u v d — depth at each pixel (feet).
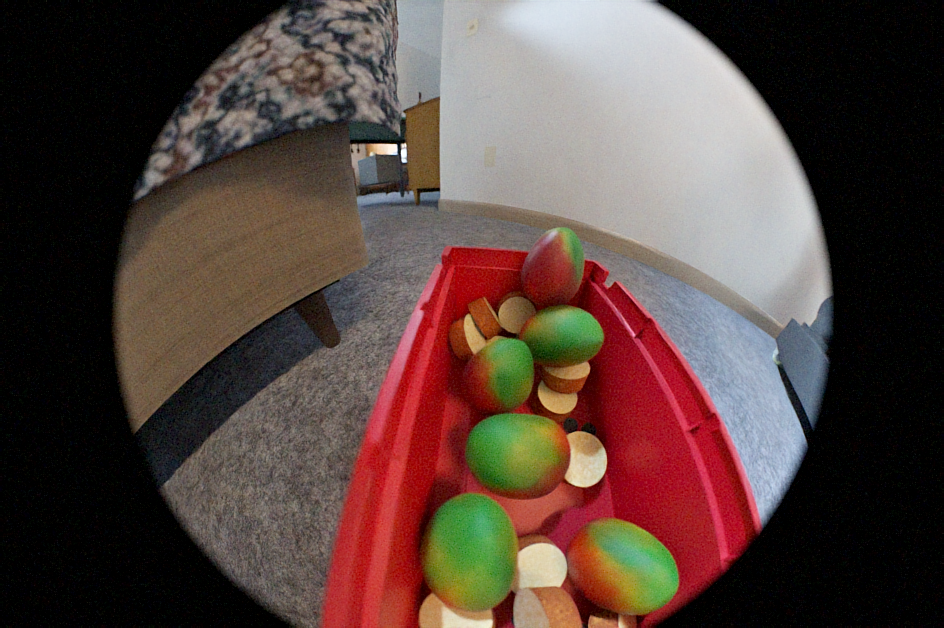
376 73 0.232
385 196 9.069
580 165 2.028
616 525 0.204
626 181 1.779
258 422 0.444
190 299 0.172
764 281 0.858
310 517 0.270
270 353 0.728
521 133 2.173
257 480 0.281
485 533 0.192
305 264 0.457
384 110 0.328
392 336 0.909
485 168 2.841
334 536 0.251
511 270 0.744
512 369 0.459
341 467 0.426
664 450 0.254
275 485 0.300
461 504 0.259
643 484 0.268
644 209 1.822
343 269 0.583
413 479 0.262
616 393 0.485
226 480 0.212
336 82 0.180
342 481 0.391
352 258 0.596
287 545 0.168
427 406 0.384
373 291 1.228
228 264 0.250
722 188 0.920
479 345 0.695
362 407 0.609
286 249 0.385
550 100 1.637
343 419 0.558
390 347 0.853
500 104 2.001
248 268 0.304
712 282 1.520
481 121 2.328
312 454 0.431
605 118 1.429
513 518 0.353
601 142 1.668
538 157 2.285
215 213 0.174
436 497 0.395
